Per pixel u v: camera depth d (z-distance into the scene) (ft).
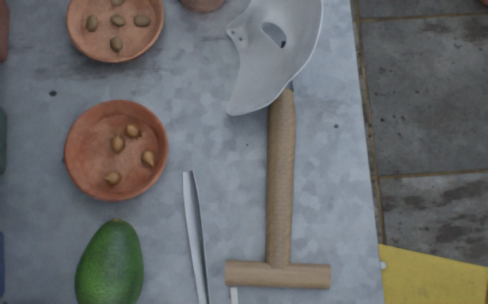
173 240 2.333
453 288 5.044
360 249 2.319
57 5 2.591
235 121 2.453
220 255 2.317
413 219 5.235
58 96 2.486
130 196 2.299
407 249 5.170
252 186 2.384
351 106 2.465
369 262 2.306
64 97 2.484
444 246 5.175
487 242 5.181
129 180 2.374
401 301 5.021
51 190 2.386
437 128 5.442
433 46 5.644
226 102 2.474
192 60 2.522
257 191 2.379
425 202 5.272
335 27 2.555
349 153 2.415
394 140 5.416
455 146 5.398
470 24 5.698
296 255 2.315
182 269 2.304
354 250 2.318
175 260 2.313
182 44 2.540
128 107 2.409
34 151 2.427
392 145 5.405
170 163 2.410
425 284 5.054
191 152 2.421
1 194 2.383
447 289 5.043
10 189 2.388
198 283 2.279
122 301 2.104
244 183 2.387
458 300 5.019
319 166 2.403
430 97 5.517
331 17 2.567
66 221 2.354
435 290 5.041
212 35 2.550
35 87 2.496
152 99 2.479
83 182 2.338
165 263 2.311
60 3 2.593
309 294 2.278
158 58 2.525
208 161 2.411
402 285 5.054
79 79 2.504
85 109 2.470
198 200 2.339
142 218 2.355
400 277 5.070
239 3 2.587
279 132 2.335
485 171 5.348
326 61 2.516
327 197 2.371
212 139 2.434
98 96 2.484
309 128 2.443
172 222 2.350
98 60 2.525
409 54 5.625
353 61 2.515
